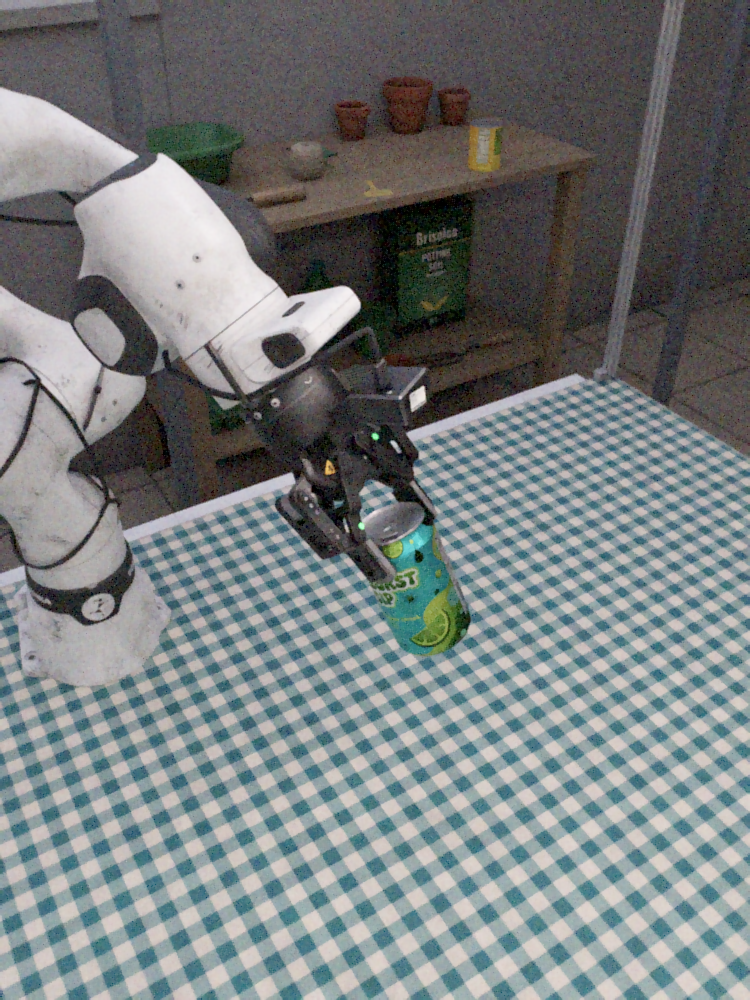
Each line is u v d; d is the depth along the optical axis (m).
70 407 0.884
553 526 1.298
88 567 0.983
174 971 0.805
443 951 0.819
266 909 0.850
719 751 0.991
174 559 1.243
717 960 0.811
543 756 0.986
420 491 0.731
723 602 1.175
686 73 2.908
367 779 0.964
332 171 2.128
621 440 1.471
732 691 1.057
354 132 2.297
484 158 2.100
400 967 0.808
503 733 1.011
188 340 0.632
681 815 0.928
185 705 1.043
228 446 2.180
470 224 2.526
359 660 1.097
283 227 1.889
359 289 2.702
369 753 0.990
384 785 0.958
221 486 2.554
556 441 1.469
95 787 0.956
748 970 0.804
